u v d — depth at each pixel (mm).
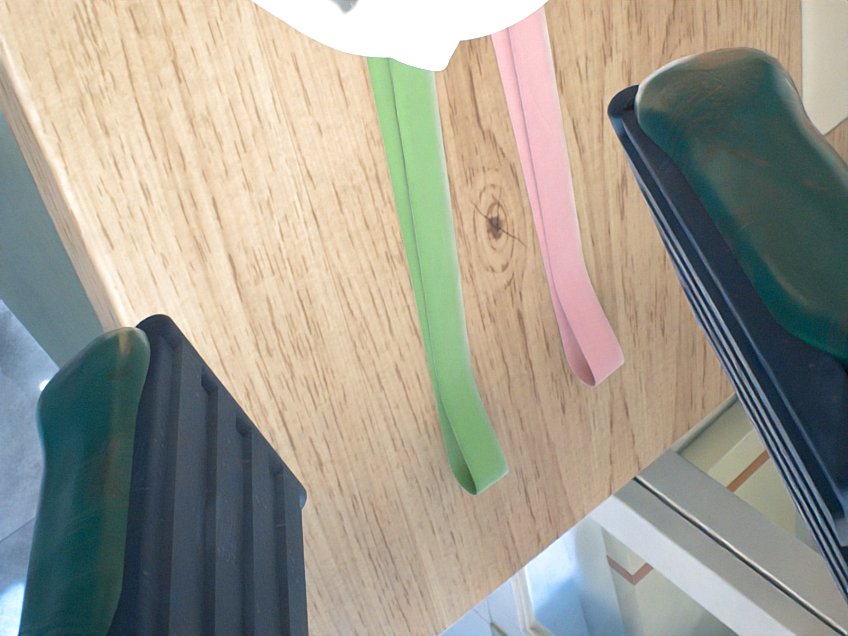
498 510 538
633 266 515
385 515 489
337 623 503
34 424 1483
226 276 381
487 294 464
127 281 358
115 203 343
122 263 354
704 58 94
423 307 444
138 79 329
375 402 453
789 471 81
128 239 351
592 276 500
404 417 467
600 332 500
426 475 493
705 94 89
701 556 716
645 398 571
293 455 438
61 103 318
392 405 460
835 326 69
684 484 753
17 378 1436
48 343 702
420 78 390
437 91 399
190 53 335
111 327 382
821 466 66
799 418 67
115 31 318
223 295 384
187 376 101
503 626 1092
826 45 529
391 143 397
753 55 91
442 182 418
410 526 503
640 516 744
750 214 79
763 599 688
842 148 580
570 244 479
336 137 382
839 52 539
